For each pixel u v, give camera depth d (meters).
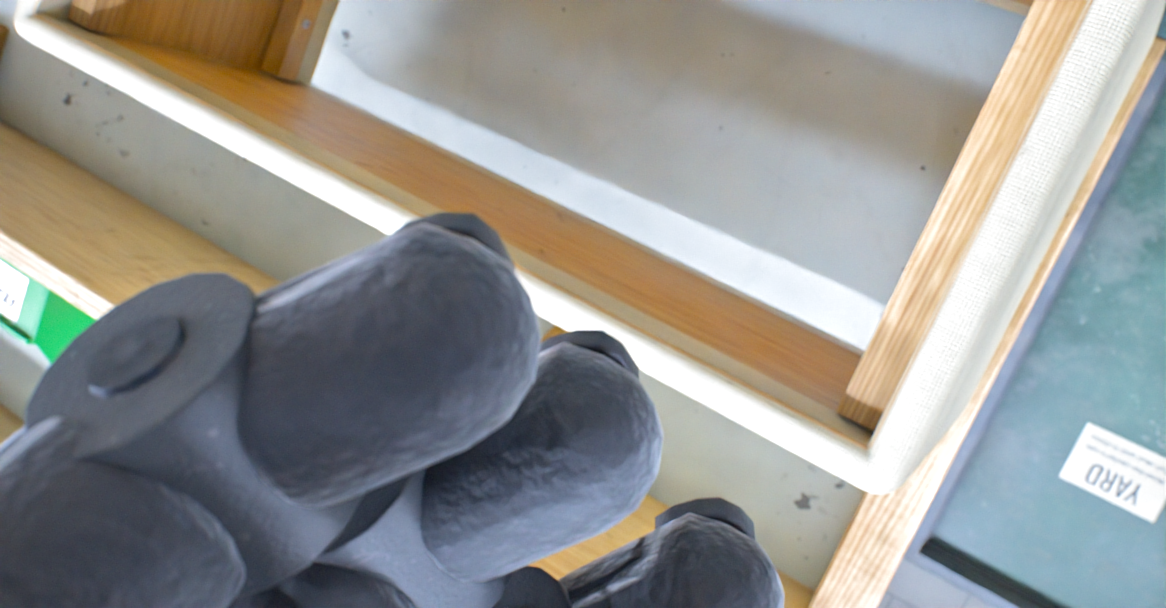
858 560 0.650
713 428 0.736
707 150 0.732
